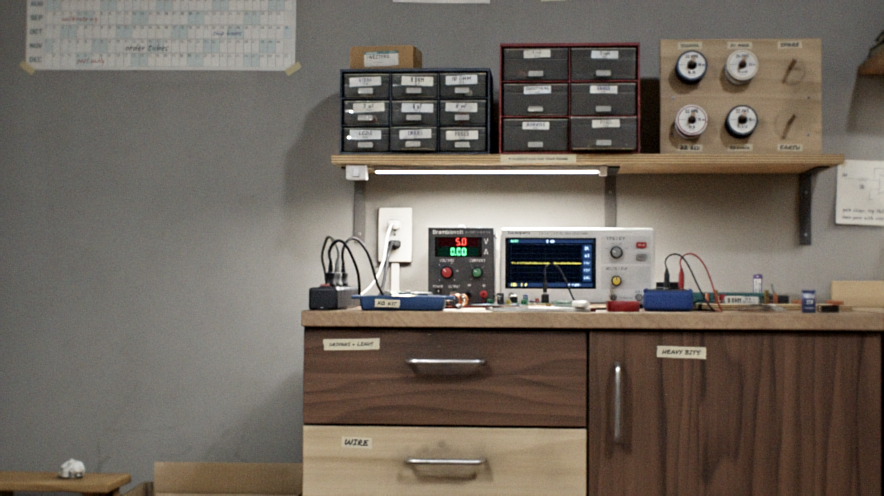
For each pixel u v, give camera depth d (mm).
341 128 2916
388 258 3056
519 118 2912
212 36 3213
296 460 3180
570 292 2734
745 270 3116
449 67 3173
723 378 2518
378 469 2560
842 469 2500
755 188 3118
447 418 2553
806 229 3103
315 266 3186
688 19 3136
